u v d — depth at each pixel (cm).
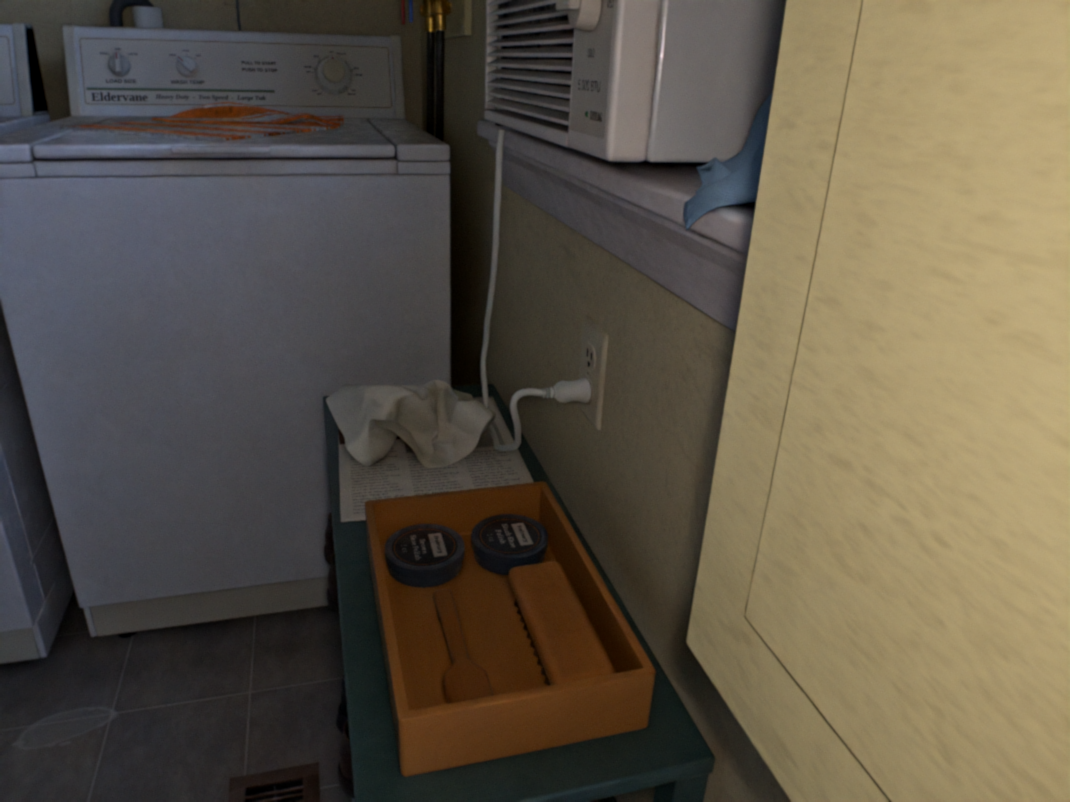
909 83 22.3
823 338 27.3
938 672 23.0
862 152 24.5
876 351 24.7
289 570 142.4
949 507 22.2
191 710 128.2
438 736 54.5
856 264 25.3
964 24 20.3
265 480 133.6
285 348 125.0
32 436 135.8
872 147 24.1
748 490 33.6
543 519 83.4
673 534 68.1
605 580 77.9
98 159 107.7
